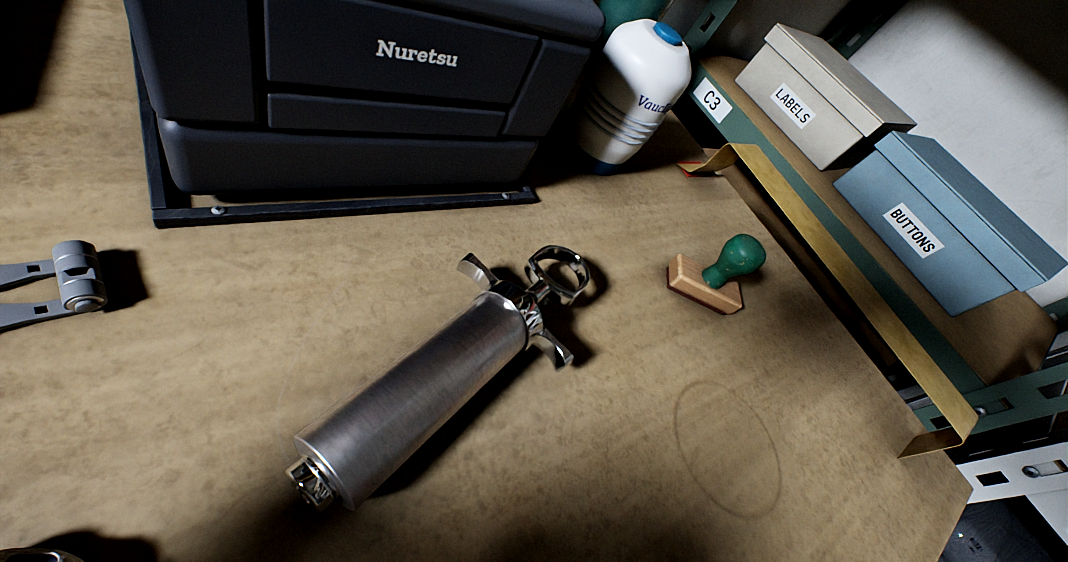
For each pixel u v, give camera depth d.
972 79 0.750
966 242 0.509
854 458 0.308
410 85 0.199
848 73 0.643
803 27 0.836
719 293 0.319
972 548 0.545
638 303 0.302
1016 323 0.620
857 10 0.862
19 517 0.131
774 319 0.363
